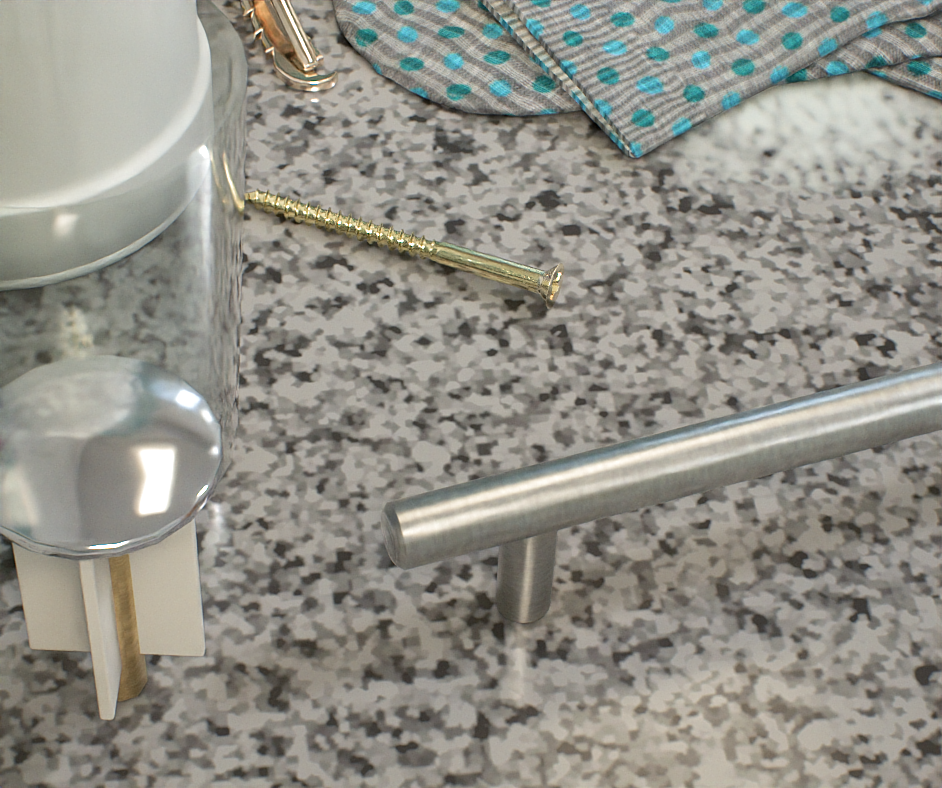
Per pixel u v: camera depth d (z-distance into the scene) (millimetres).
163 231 504
